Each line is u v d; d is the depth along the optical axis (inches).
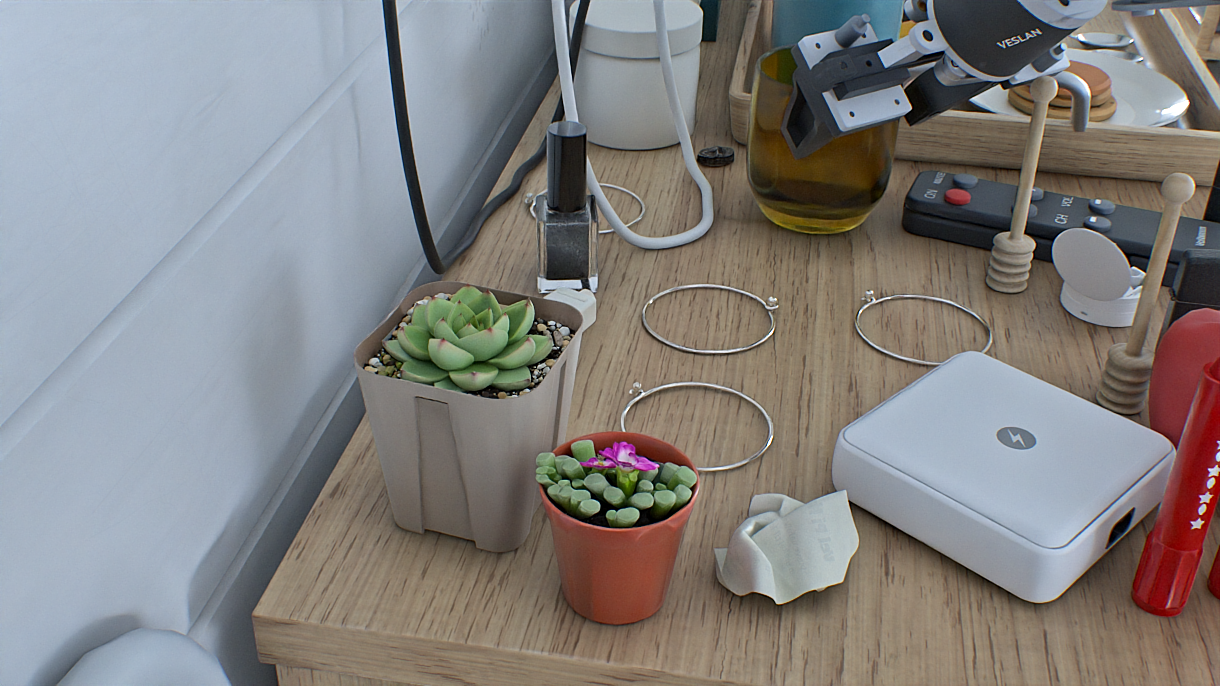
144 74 15.99
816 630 18.01
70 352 14.99
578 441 18.10
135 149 15.97
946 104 27.08
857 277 26.53
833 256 27.27
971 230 27.51
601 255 27.08
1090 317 25.10
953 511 18.66
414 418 18.05
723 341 24.33
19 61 13.44
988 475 19.01
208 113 17.82
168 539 17.98
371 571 18.82
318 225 22.40
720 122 33.25
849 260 27.14
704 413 22.35
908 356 24.03
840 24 30.52
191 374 18.15
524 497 18.74
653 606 18.01
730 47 38.05
